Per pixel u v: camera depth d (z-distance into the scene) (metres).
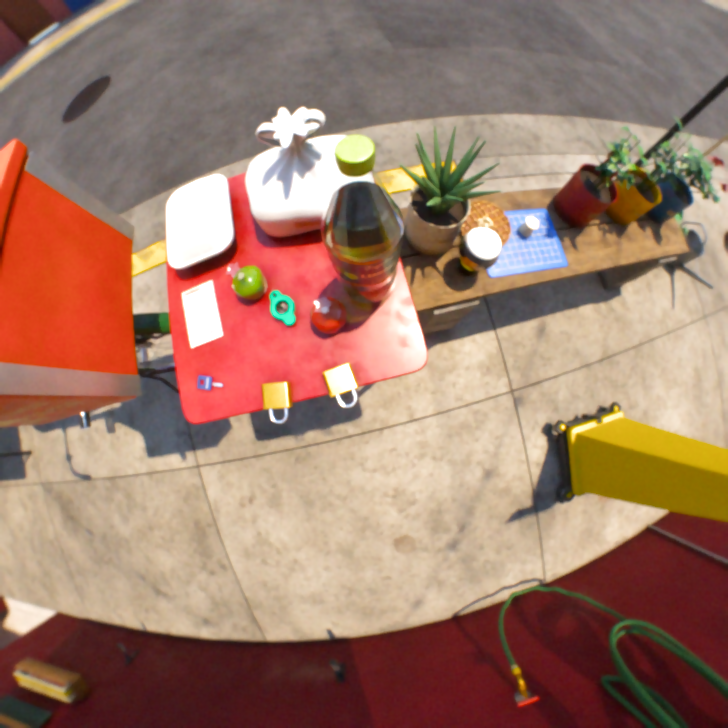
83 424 1.028
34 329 0.287
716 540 0.736
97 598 1.096
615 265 0.863
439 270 0.865
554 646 0.721
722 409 1.184
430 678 0.760
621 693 0.413
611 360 1.245
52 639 0.806
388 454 1.216
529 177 1.374
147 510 1.186
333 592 1.134
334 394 0.497
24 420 0.398
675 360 1.235
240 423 1.240
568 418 1.217
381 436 1.226
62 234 0.351
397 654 0.936
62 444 1.229
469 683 0.688
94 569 1.127
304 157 0.424
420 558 1.152
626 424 0.964
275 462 1.217
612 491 0.848
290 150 0.412
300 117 0.371
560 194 0.841
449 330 1.276
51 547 1.135
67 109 1.643
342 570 1.150
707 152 0.938
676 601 0.609
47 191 0.307
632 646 0.548
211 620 1.104
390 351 0.525
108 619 1.076
